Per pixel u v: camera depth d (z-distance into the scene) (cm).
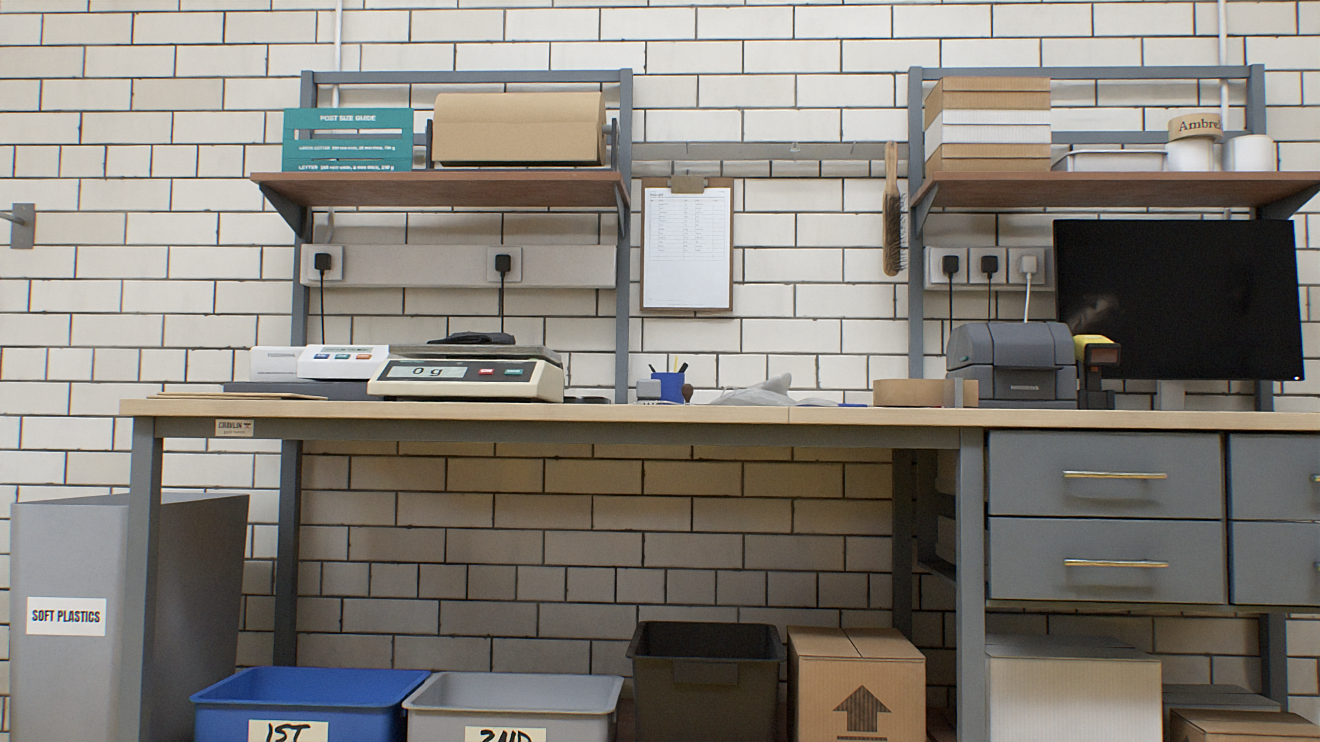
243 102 268.2
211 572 225.8
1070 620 247.7
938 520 228.6
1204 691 213.6
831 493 252.9
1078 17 257.5
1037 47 257.6
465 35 266.1
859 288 256.0
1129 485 177.4
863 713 189.2
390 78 262.3
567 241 260.9
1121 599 176.2
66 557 197.4
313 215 265.1
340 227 264.5
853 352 255.0
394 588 257.4
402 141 242.1
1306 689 243.6
